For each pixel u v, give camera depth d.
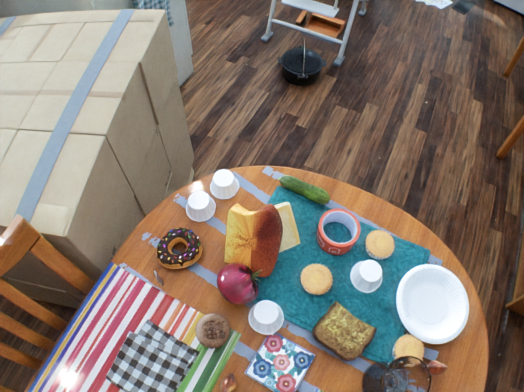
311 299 0.797
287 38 2.449
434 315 0.773
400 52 2.402
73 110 0.890
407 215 0.910
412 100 2.160
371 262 0.799
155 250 0.857
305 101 2.136
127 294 0.799
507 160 1.935
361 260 0.844
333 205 0.924
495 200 1.795
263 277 0.823
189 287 0.812
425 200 1.795
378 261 0.842
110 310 0.778
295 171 0.977
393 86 2.219
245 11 2.621
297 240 0.863
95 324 0.760
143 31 1.065
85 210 0.786
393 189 1.828
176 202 0.925
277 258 0.847
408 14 2.664
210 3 2.682
